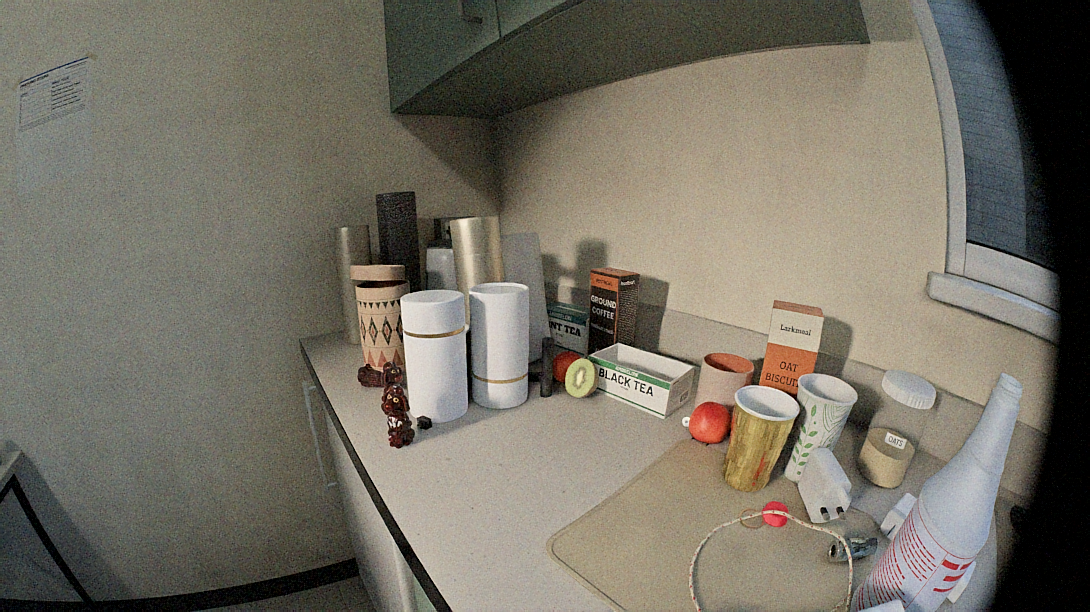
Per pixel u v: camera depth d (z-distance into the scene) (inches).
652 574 9.48
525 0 16.87
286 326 37.86
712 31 14.14
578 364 22.45
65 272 27.28
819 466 9.06
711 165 20.77
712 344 22.66
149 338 32.25
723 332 21.73
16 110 20.83
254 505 39.91
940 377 7.28
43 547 28.38
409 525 13.63
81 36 22.13
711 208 21.61
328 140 35.67
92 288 28.86
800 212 15.56
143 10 24.37
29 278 25.45
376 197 35.41
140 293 31.14
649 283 27.97
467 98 32.91
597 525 12.25
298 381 39.47
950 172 5.66
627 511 12.60
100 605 32.35
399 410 18.66
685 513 11.66
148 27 25.23
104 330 30.07
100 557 32.22
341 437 22.27
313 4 31.37
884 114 8.42
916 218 8.22
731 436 12.48
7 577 25.24
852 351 13.28
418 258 36.94
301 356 39.10
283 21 30.74
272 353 37.78
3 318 24.49
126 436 32.51
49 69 21.50
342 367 30.08
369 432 20.57
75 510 30.41
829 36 9.17
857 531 6.89
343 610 41.81
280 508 41.32
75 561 30.61
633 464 15.41
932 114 5.26
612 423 19.00
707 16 12.74
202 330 34.41
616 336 24.68
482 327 21.24
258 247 35.19
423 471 16.96
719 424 14.64
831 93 11.24
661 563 9.80
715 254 22.05
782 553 8.07
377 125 37.27
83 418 30.11
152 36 25.72
